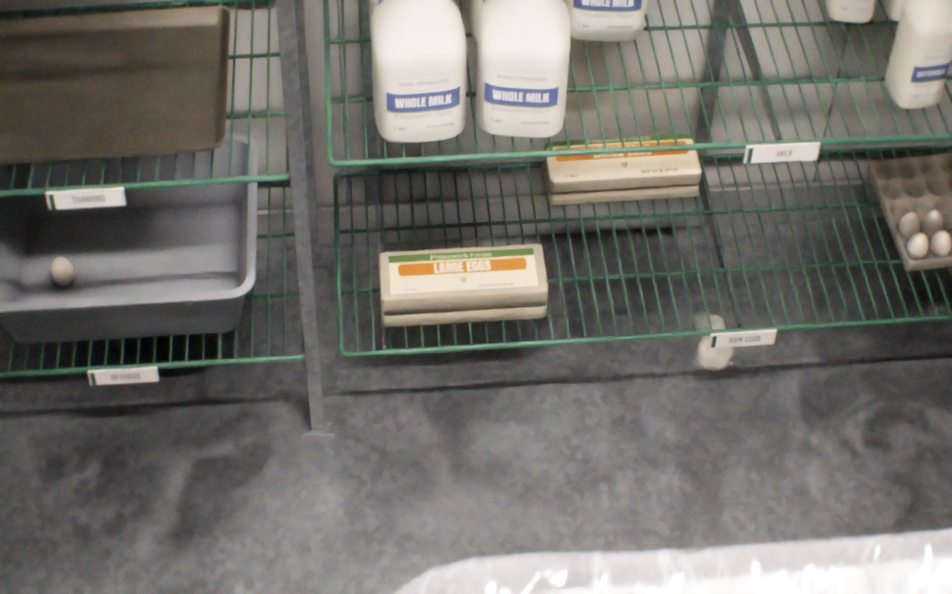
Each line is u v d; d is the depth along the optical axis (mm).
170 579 2590
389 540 2656
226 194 2862
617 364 2919
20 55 2518
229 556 2624
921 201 2914
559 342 2692
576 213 3092
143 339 2922
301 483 2725
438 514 2693
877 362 2941
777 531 2690
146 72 2496
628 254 3100
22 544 2621
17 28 2546
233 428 2797
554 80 2310
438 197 3040
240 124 2856
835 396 2885
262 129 2870
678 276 3067
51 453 2746
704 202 2972
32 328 2603
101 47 2534
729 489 2744
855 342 2971
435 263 2702
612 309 2742
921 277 3086
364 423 2814
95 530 2646
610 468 2767
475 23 2507
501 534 2671
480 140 2945
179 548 2630
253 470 2739
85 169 2353
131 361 2887
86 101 2448
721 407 2861
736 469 2773
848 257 3115
